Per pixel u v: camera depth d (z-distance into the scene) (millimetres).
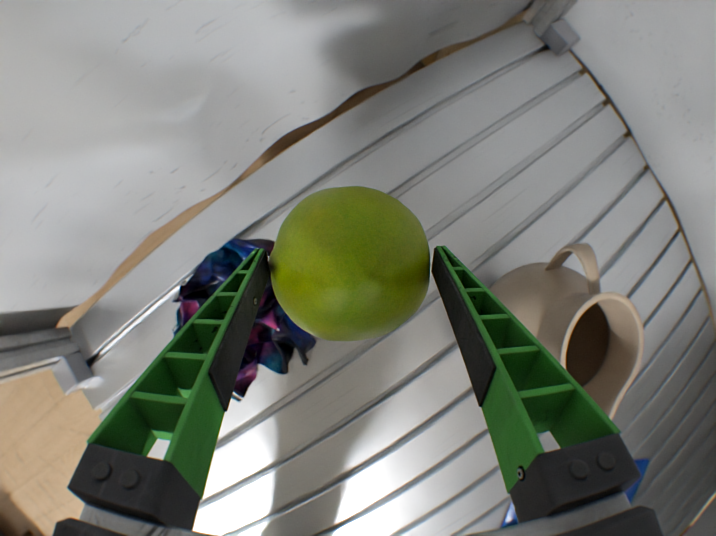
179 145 243
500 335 101
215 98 232
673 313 384
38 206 184
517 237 378
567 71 394
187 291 334
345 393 363
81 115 147
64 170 176
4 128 111
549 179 384
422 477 367
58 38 96
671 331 391
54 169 168
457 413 367
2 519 934
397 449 362
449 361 369
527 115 387
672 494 371
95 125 162
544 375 82
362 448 361
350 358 377
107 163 204
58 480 986
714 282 367
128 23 122
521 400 70
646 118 355
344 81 334
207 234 366
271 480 355
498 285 301
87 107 145
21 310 251
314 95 322
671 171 359
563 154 386
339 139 376
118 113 168
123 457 53
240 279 125
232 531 360
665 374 379
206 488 351
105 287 1043
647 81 318
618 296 209
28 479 973
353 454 360
